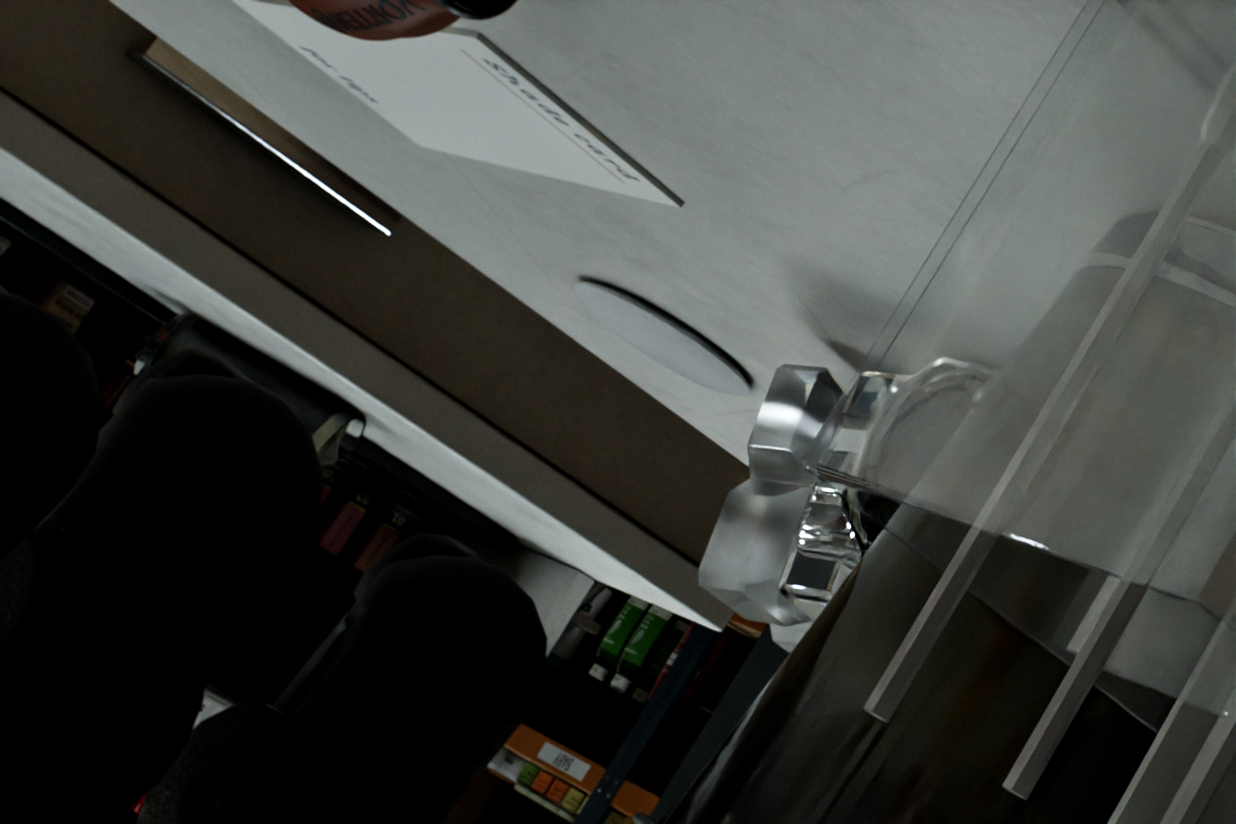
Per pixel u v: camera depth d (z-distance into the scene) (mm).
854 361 609
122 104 1671
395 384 1789
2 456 151
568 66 504
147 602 169
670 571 1948
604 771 5195
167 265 1690
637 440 1943
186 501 169
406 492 2118
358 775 179
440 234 746
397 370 1788
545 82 524
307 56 614
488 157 610
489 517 2134
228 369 179
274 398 176
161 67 1650
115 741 171
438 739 181
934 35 380
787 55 425
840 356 612
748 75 447
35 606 165
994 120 400
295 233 1755
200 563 170
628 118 516
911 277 512
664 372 759
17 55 1626
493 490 1909
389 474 2101
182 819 180
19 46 1626
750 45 431
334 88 639
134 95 1675
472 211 689
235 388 174
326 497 2183
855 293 548
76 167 1634
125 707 171
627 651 5437
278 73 658
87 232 1765
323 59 608
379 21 440
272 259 1747
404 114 616
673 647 5466
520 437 1881
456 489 2060
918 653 287
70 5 1642
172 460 169
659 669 5453
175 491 169
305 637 2238
